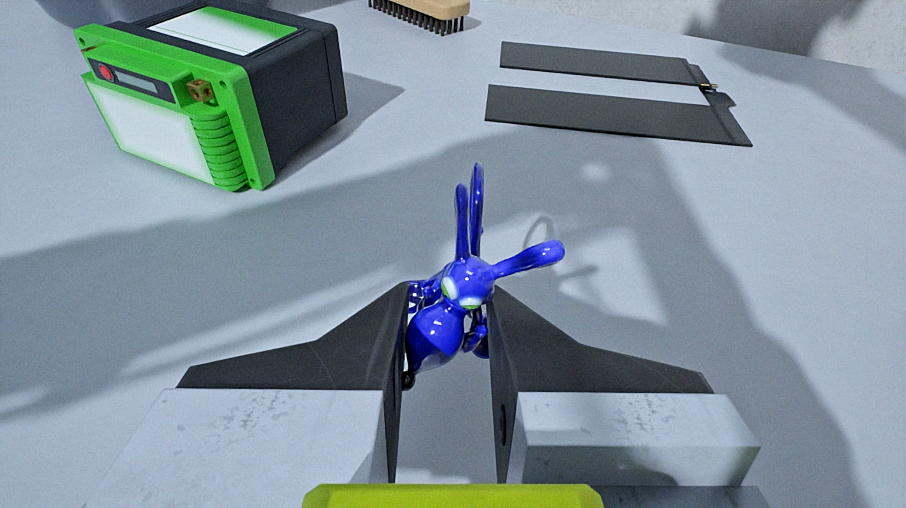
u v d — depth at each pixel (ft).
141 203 0.874
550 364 0.311
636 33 1.703
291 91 0.911
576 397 0.273
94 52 0.812
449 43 1.531
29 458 0.541
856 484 0.574
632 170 1.050
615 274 0.811
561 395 0.274
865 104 1.374
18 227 0.810
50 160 0.953
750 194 1.008
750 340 0.724
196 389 0.268
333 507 0.171
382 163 1.013
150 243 0.801
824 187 1.044
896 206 1.007
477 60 1.444
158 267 0.763
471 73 1.373
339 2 1.763
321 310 0.719
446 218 0.893
